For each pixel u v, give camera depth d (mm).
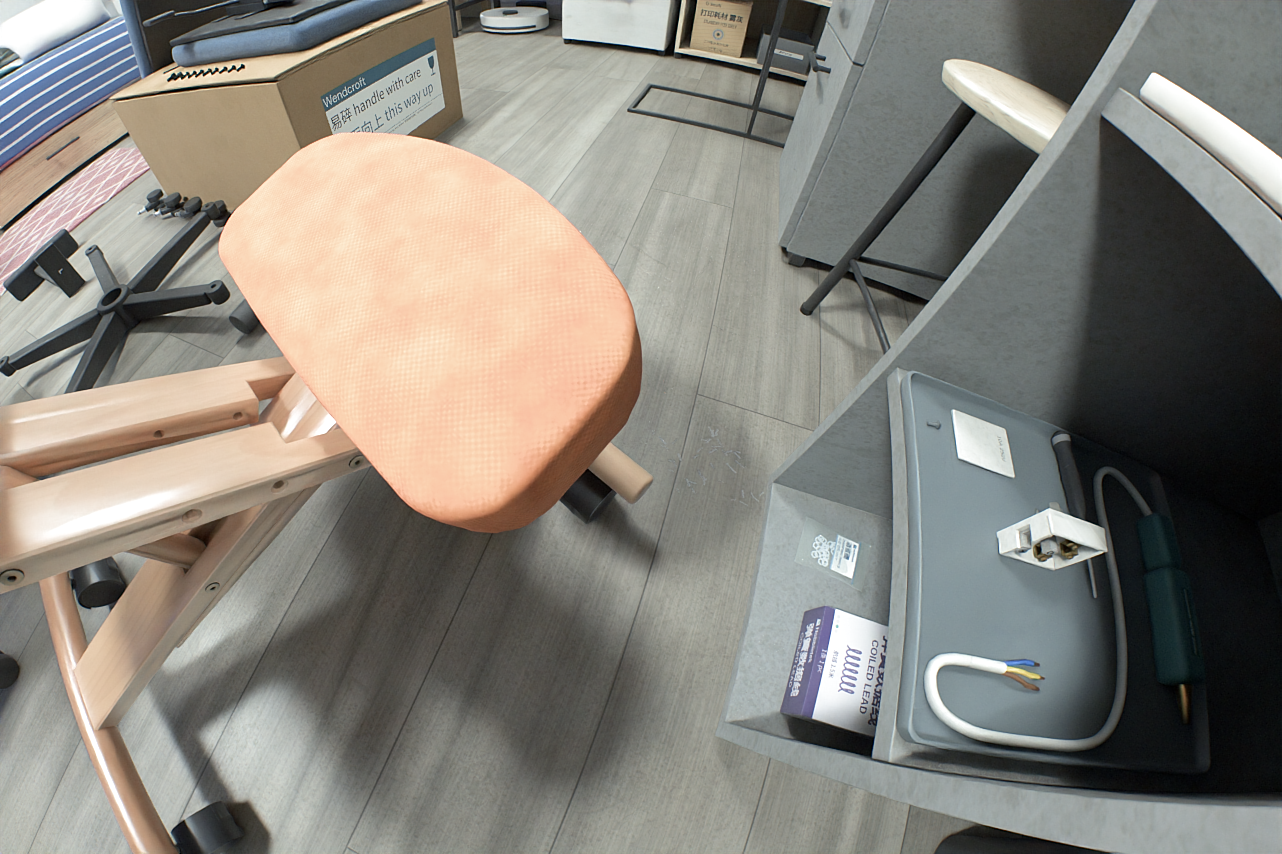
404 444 232
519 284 253
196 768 350
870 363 656
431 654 441
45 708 354
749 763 369
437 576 490
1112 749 132
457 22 1792
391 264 280
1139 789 115
